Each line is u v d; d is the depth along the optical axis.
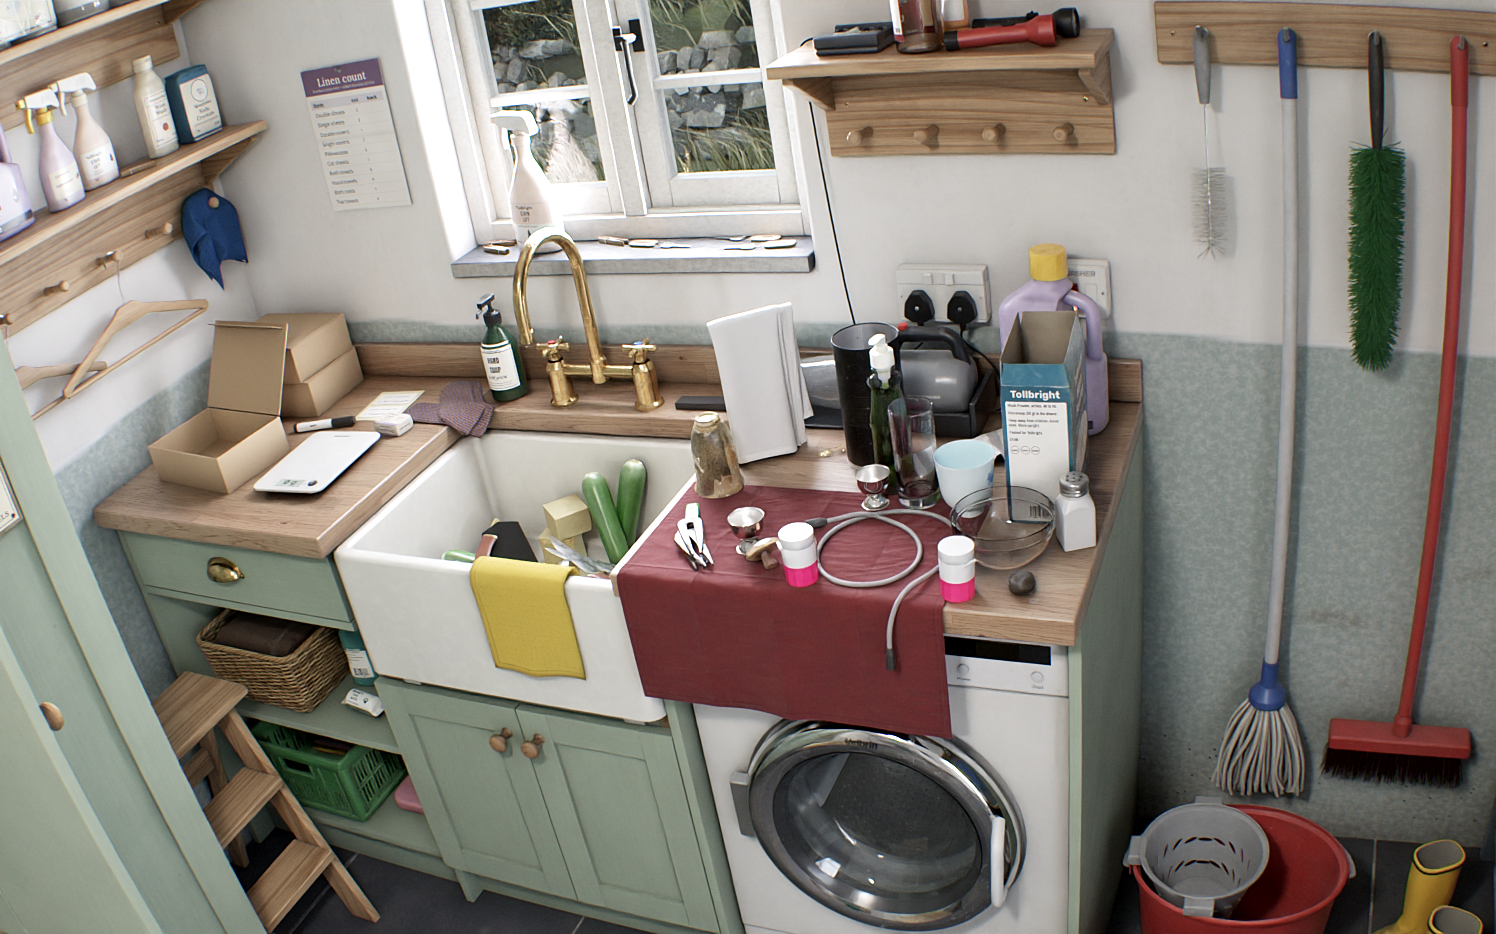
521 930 2.474
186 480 2.346
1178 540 2.154
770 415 2.034
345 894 2.528
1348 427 1.927
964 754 1.834
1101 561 1.745
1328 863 1.985
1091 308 1.890
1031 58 1.658
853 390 1.922
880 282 2.143
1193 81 1.768
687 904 2.232
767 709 1.846
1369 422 1.907
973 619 1.630
